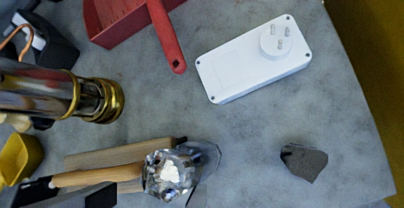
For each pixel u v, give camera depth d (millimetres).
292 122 287
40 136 431
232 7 320
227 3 322
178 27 345
